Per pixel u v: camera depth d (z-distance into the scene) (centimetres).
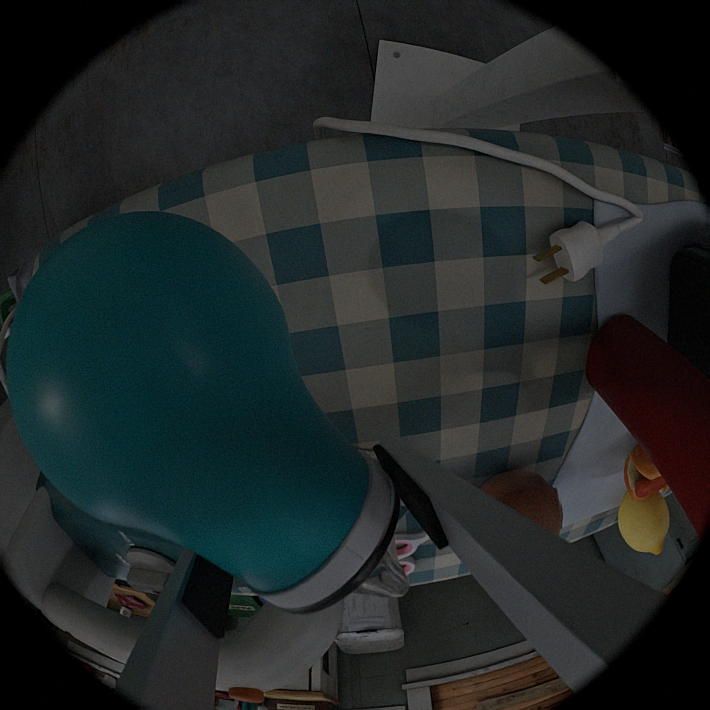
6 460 23.6
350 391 19.7
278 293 16.9
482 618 132.7
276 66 72.9
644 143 75.7
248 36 66.4
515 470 21.2
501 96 41.5
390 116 81.0
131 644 11.0
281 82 75.8
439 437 21.4
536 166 12.7
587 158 13.2
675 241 14.7
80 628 11.1
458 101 60.9
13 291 69.8
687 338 14.9
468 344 18.4
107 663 109.0
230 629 144.0
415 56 70.8
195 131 81.1
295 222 15.3
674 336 16.3
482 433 21.4
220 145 84.2
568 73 23.6
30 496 26.1
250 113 80.1
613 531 129.8
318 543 5.2
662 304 17.0
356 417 20.5
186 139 82.1
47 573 13.4
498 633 122.6
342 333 18.0
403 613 145.5
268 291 5.5
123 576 18.9
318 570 5.2
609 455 23.5
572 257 14.2
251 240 15.6
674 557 77.2
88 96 67.3
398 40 68.9
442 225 15.5
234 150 85.4
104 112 72.2
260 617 12.9
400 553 26.6
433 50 69.4
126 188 87.2
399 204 15.0
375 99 78.4
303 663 11.6
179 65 68.7
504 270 16.5
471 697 96.0
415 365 19.0
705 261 11.3
